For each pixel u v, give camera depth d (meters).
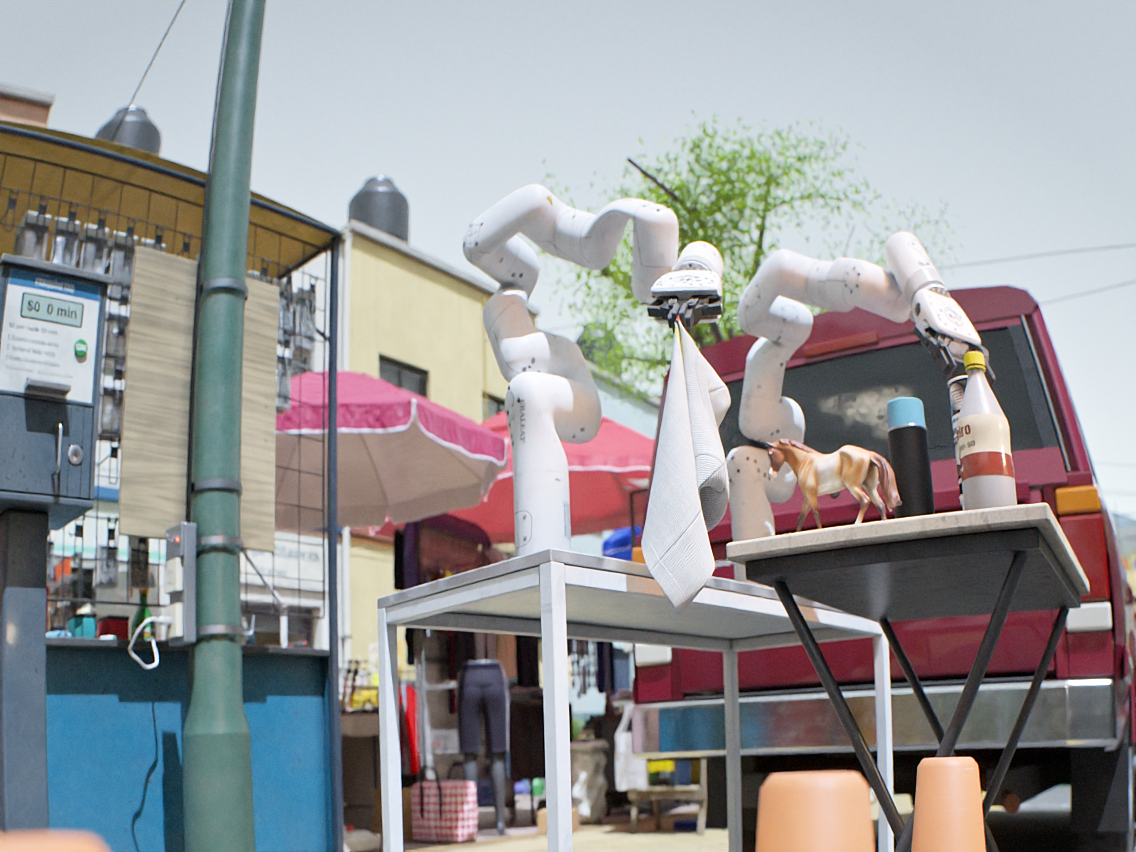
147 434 2.349
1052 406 2.379
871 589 1.389
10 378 1.563
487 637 7.764
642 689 3.368
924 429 1.307
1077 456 2.328
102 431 2.390
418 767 7.225
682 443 1.152
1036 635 2.415
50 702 2.294
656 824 6.766
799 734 2.869
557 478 1.527
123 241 2.401
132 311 2.288
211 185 2.375
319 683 3.006
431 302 14.025
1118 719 2.332
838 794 0.463
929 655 2.649
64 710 2.326
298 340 2.919
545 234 1.534
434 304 14.076
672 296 1.256
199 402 2.379
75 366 1.674
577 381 1.576
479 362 14.888
